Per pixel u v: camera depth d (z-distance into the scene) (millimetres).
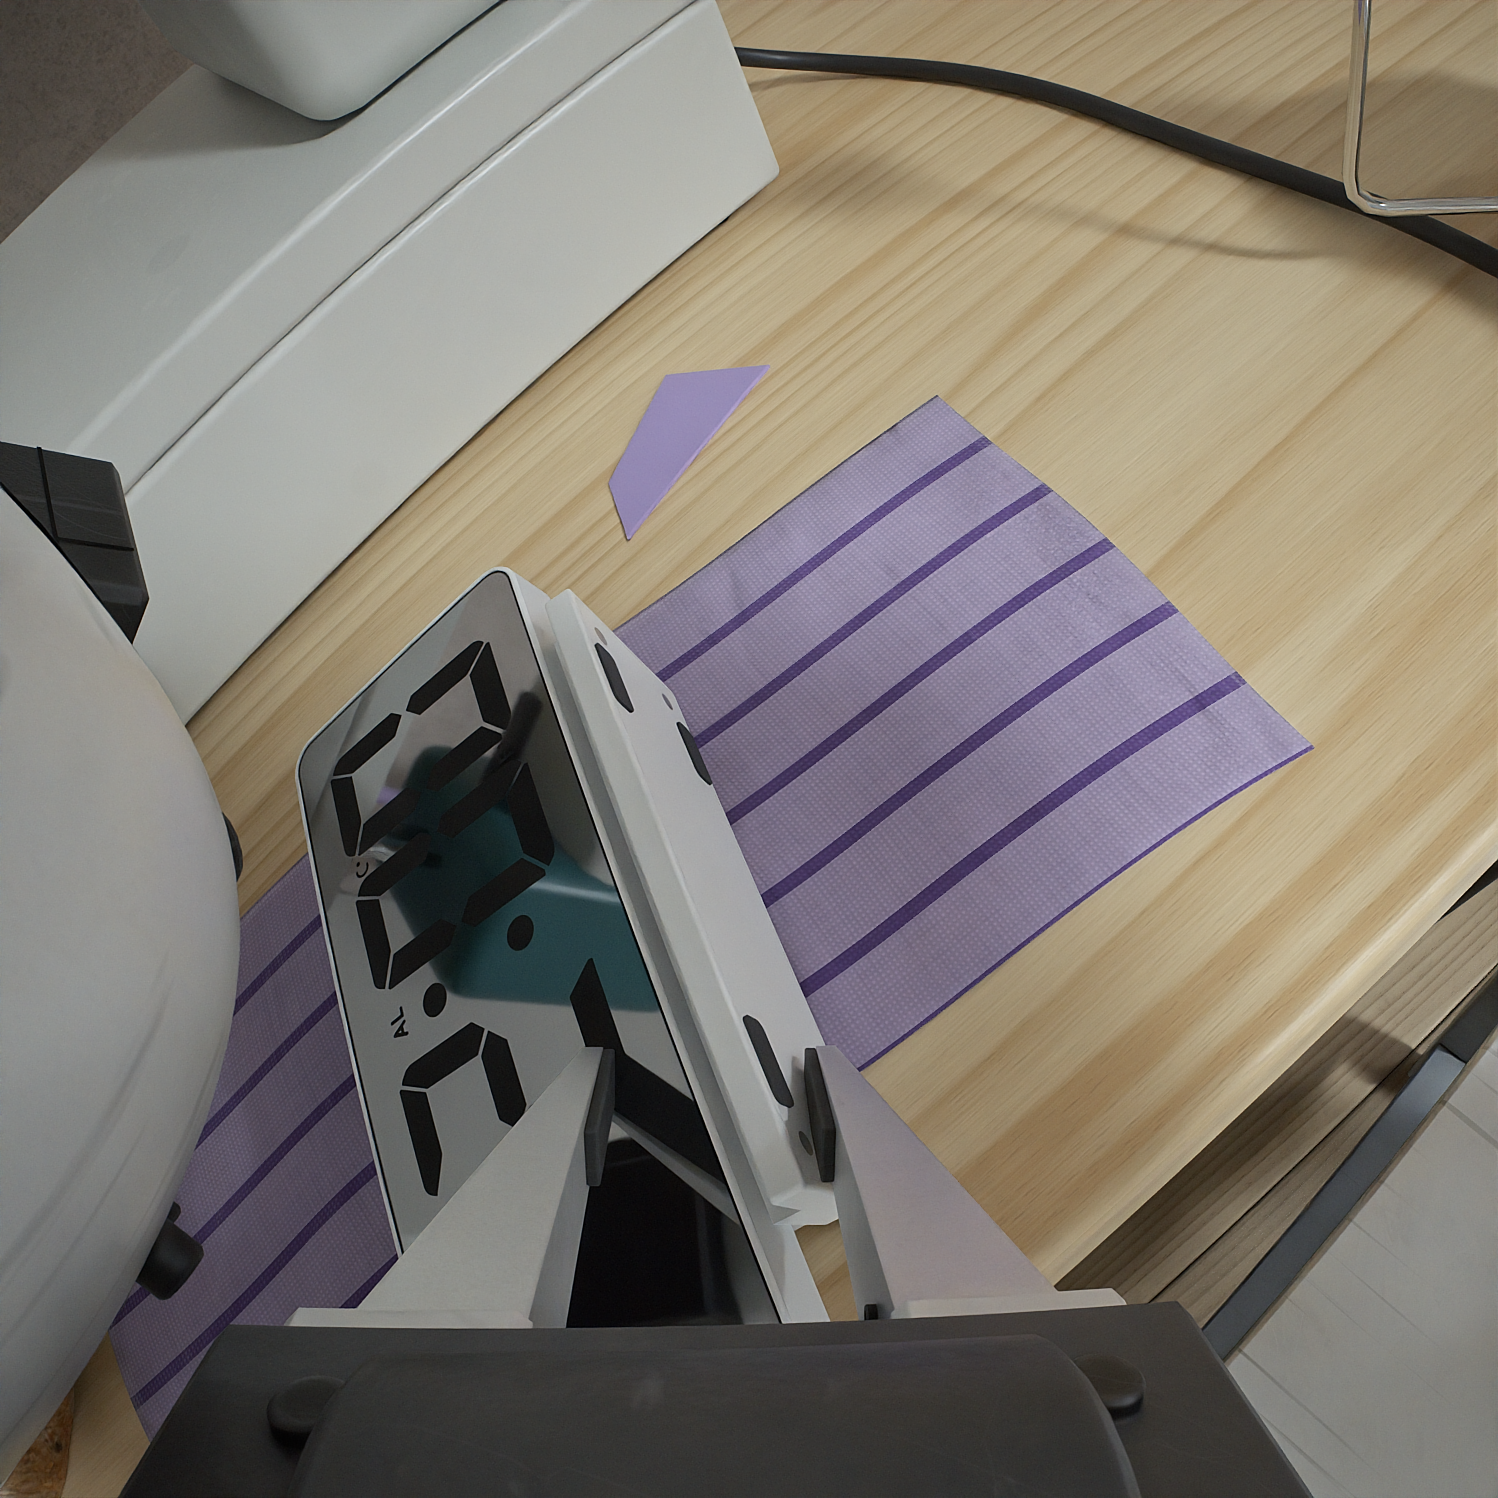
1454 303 233
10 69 380
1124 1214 207
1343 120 261
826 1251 205
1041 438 251
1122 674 225
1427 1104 734
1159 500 237
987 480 250
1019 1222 197
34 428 233
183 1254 61
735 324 292
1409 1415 289
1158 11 295
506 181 250
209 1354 75
